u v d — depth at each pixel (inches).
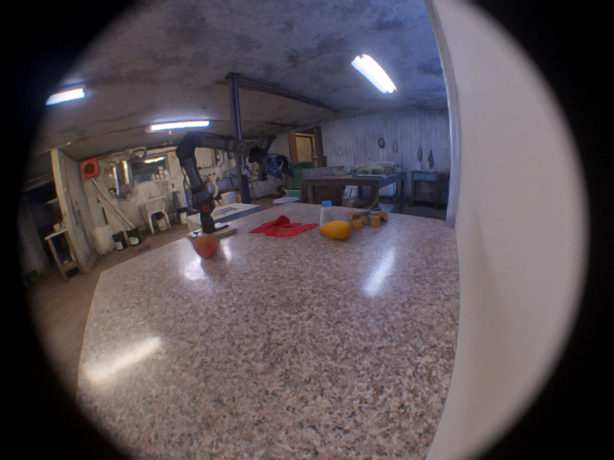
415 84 76.74
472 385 3.54
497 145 5.78
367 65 58.76
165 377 7.06
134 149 123.97
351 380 7.41
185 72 50.08
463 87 11.87
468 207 14.22
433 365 6.96
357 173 77.50
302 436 4.91
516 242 3.89
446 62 16.08
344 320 11.53
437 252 17.95
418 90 84.49
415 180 147.84
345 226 22.86
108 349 7.58
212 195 189.80
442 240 20.46
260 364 8.74
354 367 8.11
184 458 3.13
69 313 36.96
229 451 3.99
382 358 8.30
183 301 14.10
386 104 121.69
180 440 3.90
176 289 15.82
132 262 22.17
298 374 8.09
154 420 4.40
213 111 106.25
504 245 4.94
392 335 9.64
